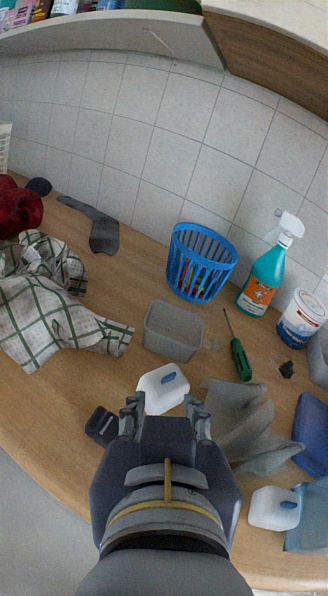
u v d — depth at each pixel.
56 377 0.313
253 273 0.542
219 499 0.093
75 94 0.589
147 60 0.478
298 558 0.186
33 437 0.238
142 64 0.487
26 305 0.308
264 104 0.439
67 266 0.405
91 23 0.295
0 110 0.716
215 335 0.495
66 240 0.574
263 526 0.211
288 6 0.142
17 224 0.474
